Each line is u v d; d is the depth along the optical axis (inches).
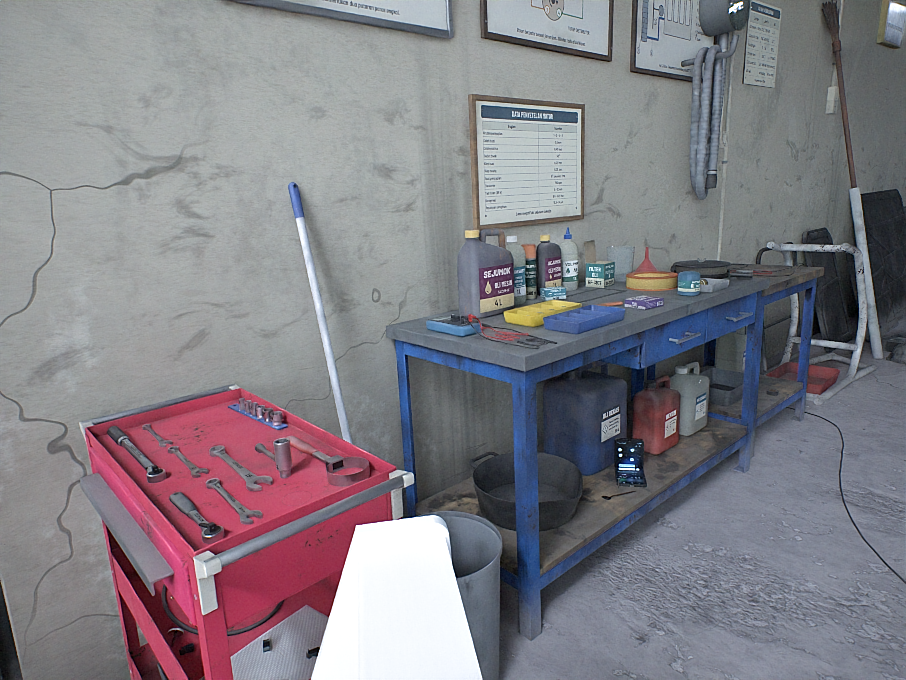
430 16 73.99
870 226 193.99
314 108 65.79
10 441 51.80
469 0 78.14
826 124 168.44
